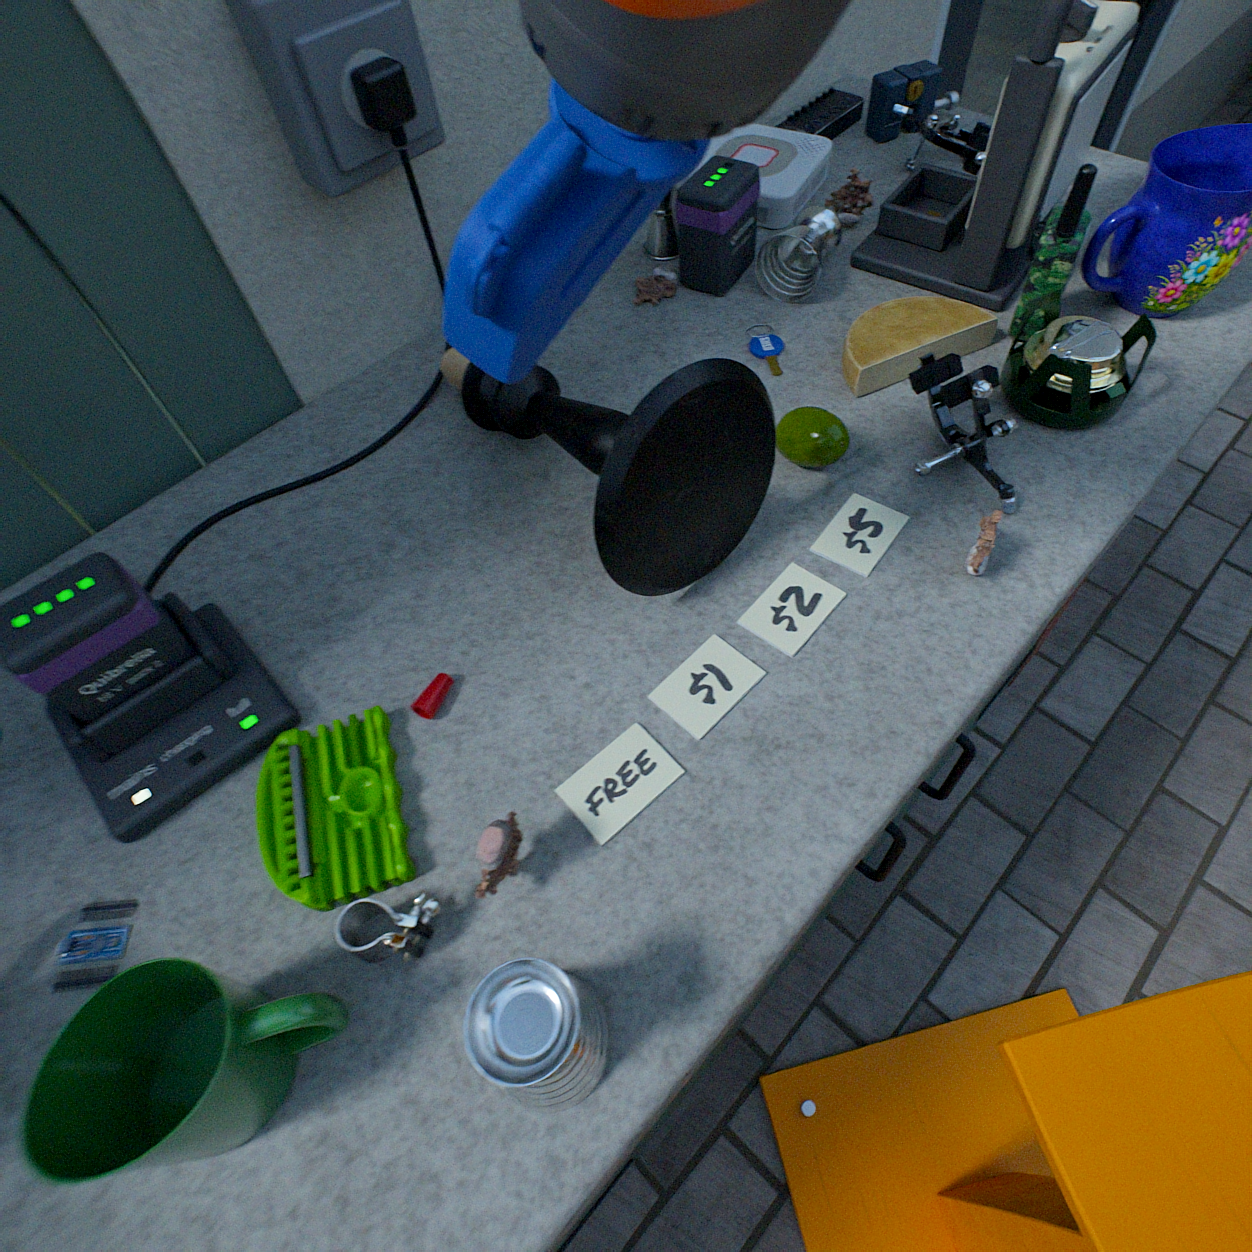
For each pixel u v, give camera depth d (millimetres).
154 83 504
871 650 523
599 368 707
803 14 204
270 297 630
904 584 552
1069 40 604
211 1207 375
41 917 456
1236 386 1770
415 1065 401
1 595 596
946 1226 961
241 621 569
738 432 503
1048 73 565
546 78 703
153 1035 398
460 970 426
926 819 1255
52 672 440
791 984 1133
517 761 493
